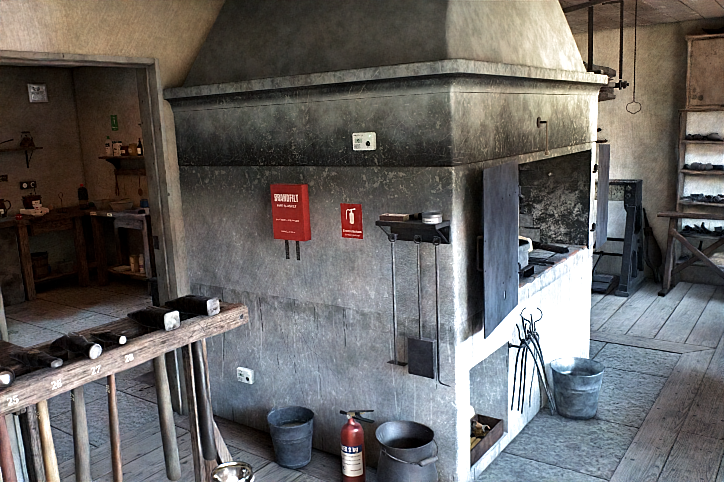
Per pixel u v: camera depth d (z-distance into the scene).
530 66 3.050
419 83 2.615
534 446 3.273
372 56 2.870
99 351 1.071
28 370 1.062
